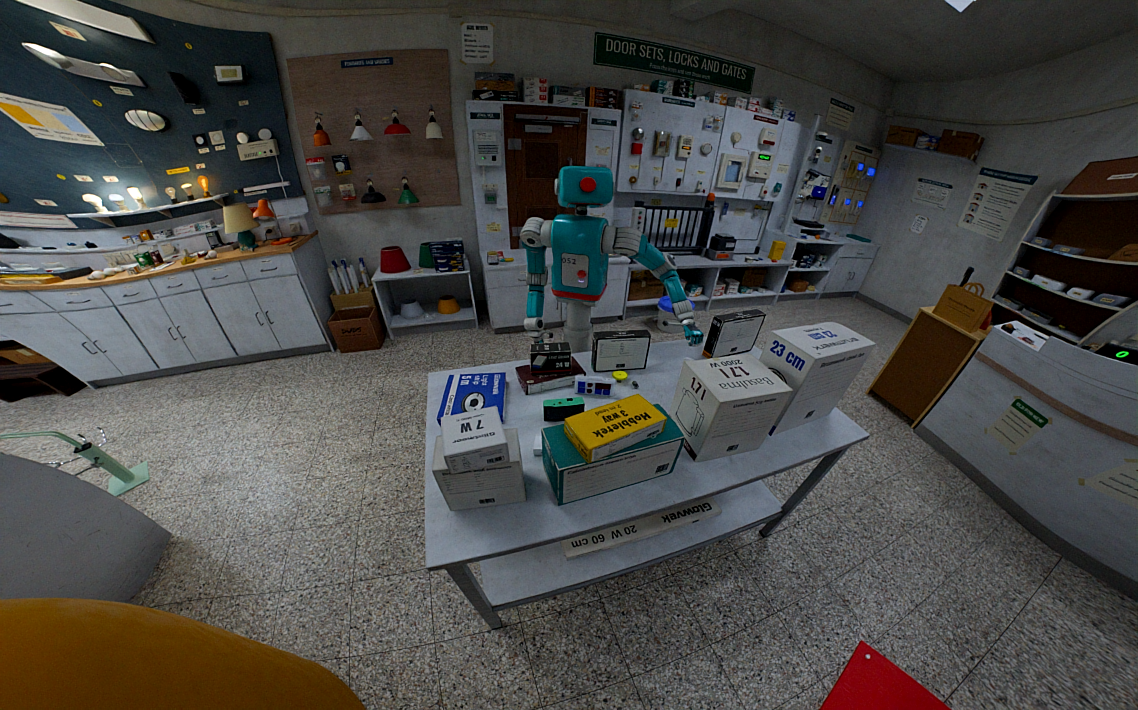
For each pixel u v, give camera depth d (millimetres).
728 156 2785
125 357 1803
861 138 3209
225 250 1895
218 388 1997
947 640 949
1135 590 1056
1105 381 1037
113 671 337
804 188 3318
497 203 2508
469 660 972
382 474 1583
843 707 812
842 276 3793
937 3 1479
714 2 1724
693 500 768
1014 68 1971
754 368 825
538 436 865
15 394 1691
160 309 1752
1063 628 961
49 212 1531
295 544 1229
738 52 2360
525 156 2353
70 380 1771
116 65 1315
